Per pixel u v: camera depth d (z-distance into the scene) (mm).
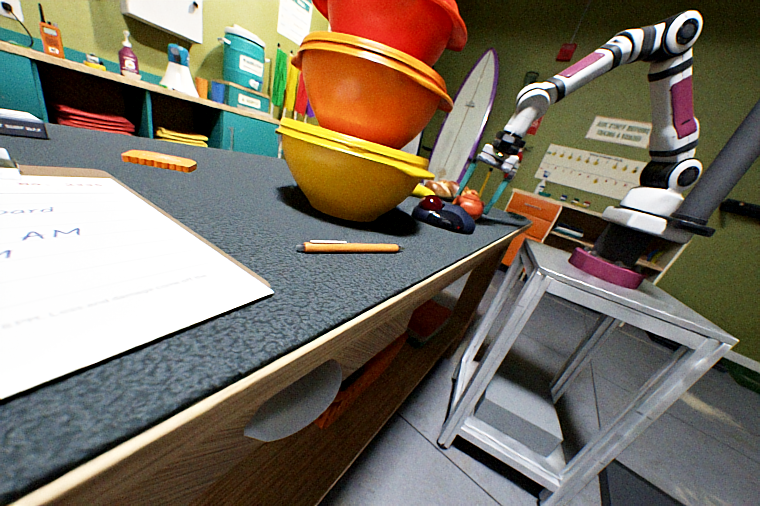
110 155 382
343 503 719
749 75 2062
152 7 1465
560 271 655
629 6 2369
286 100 2295
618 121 2533
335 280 225
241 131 1813
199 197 321
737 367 2267
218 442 162
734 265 2271
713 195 536
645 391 640
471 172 656
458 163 3105
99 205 228
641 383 1648
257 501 484
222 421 123
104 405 97
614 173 2609
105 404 97
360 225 393
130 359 115
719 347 544
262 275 203
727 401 1722
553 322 2118
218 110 1701
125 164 362
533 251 789
